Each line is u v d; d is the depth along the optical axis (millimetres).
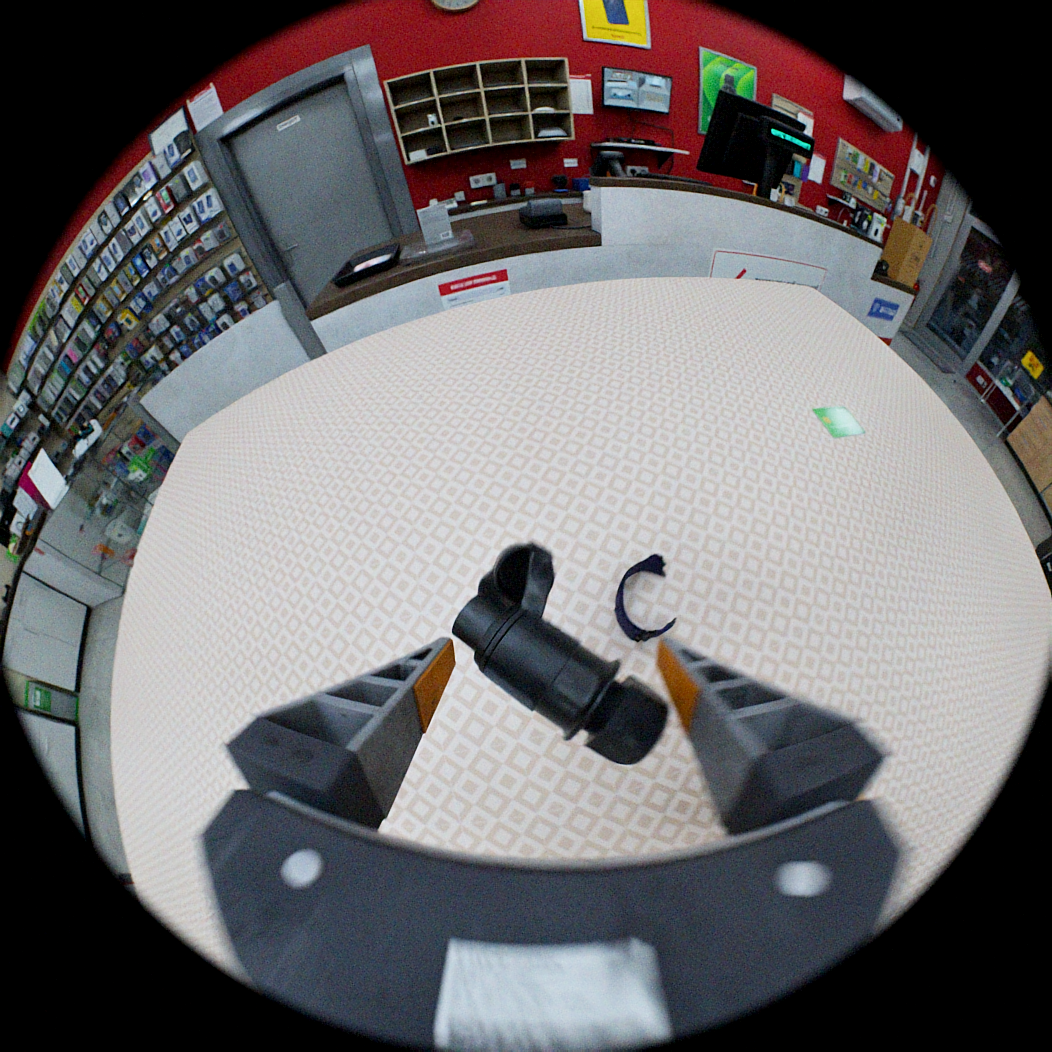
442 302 616
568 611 239
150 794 138
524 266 584
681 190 444
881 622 183
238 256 1208
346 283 556
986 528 180
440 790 179
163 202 577
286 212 1210
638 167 1369
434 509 301
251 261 1313
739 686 71
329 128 842
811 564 226
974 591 154
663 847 140
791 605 213
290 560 291
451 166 1274
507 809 170
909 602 182
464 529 286
